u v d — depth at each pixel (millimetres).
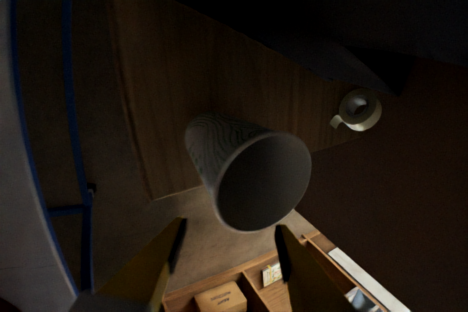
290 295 87
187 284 1656
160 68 209
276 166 217
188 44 211
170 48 206
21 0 653
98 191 1110
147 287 74
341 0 90
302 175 193
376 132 367
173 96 225
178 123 238
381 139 362
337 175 473
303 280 83
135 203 1229
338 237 510
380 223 398
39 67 790
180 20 199
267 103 276
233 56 236
